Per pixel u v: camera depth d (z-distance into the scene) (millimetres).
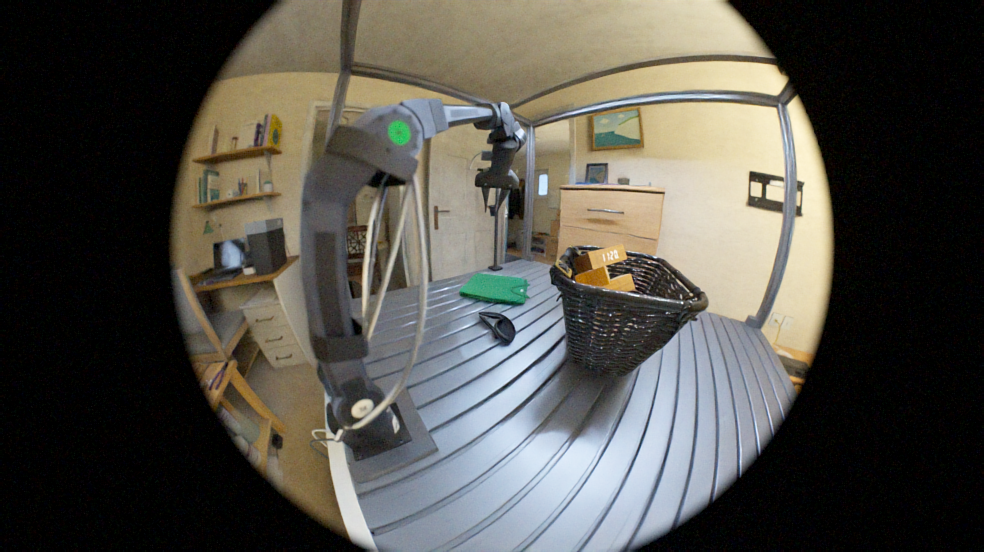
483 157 440
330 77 724
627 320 230
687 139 661
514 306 610
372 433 119
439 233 1592
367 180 121
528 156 1016
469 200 1753
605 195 832
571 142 1299
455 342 409
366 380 122
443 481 108
